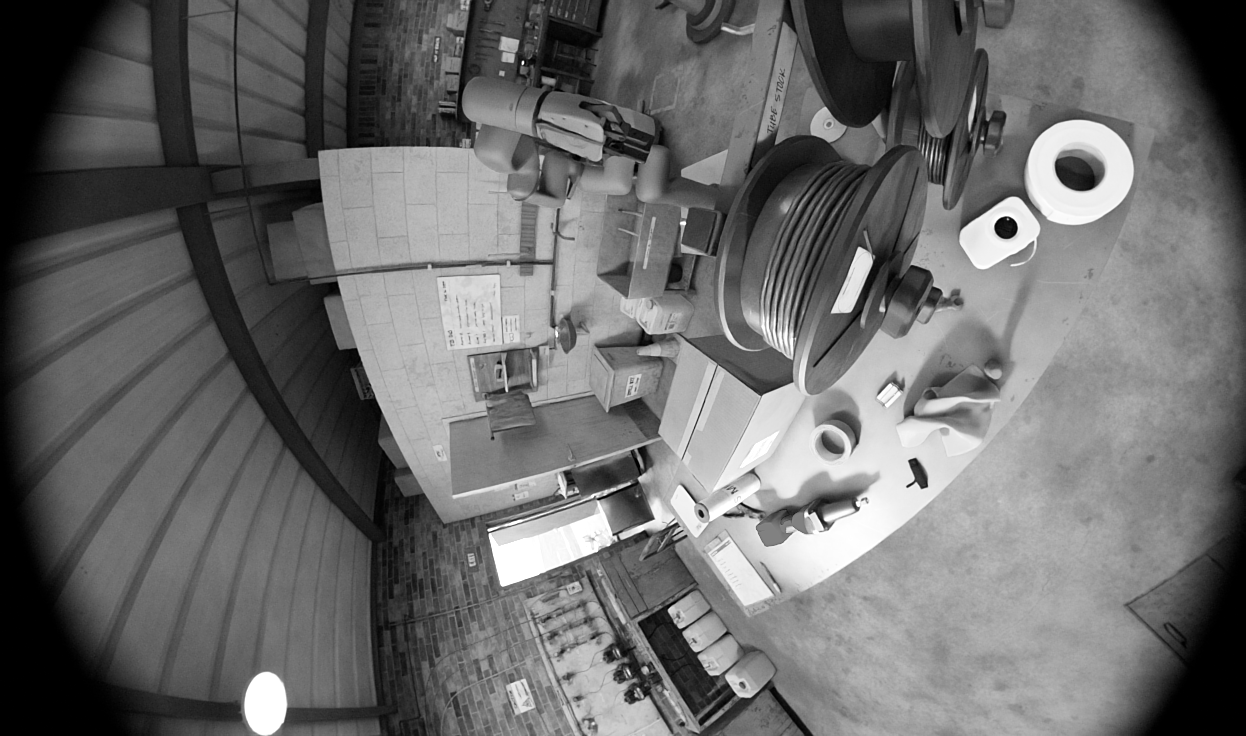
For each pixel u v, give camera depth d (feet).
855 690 3.284
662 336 8.657
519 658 6.284
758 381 1.768
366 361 5.414
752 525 2.837
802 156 0.624
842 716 3.331
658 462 9.807
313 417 6.241
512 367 7.705
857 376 1.809
